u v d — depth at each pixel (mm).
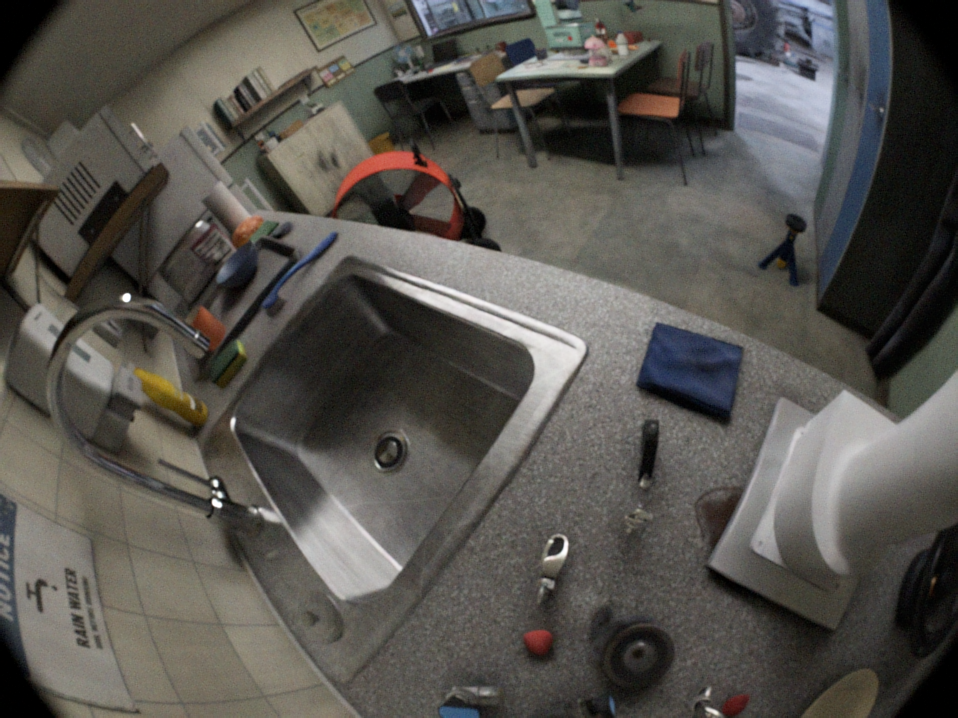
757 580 189
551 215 1915
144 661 103
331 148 2659
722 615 196
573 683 209
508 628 257
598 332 388
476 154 2670
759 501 224
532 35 2176
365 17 2349
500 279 482
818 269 1120
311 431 682
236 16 1433
